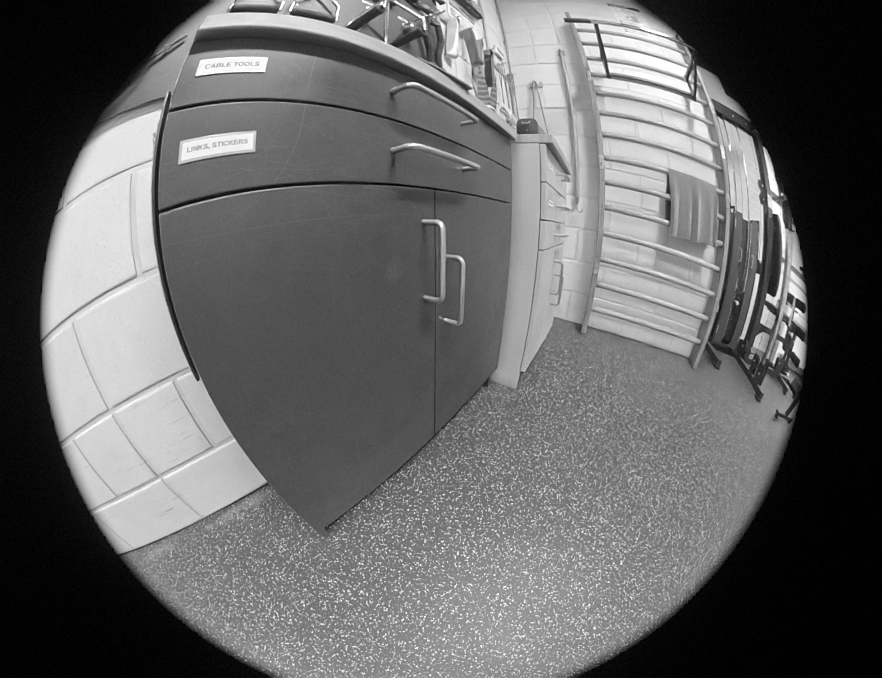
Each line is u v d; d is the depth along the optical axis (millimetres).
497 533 406
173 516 225
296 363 263
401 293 379
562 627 124
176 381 297
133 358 207
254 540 323
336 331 300
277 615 151
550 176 611
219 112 105
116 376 168
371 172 272
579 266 1307
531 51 796
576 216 1208
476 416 784
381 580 304
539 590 241
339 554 353
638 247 1008
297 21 82
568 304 1439
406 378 445
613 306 1228
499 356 897
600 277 1235
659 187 768
